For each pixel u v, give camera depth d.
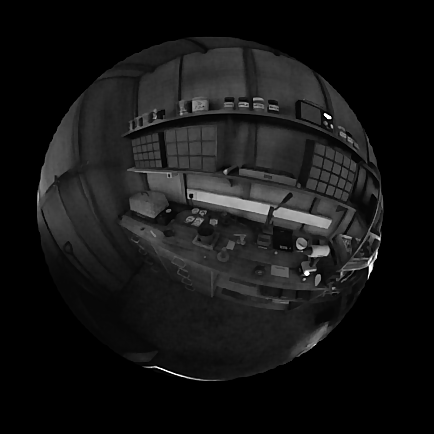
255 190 0.915
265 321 0.855
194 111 0.579
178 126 0.814
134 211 1.049
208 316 0.992
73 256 0.504
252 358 0.414
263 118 0.509
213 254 0.747
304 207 0.799
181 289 1.280
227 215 1.046
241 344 0.645
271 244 0.775
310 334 0.384
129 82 0.533
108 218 0.967
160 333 0.738
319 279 0.442
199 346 0.650
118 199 1.057
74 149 0.421
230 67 0.417
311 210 0.747
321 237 0.771
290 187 0.572
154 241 0.830
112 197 0.980
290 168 0.709
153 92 0.695
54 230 0.316
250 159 0.768
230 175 0.696
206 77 0.526
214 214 1.108
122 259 1.177
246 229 0.934
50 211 0.269
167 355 0.464
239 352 0.544
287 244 0.751
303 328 0.560
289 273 0.576
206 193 1.062
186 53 0.332
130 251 1.304
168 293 1.216
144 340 0.566
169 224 0.994
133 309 0.928
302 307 0.854
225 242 0.830
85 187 0.640
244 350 0.559
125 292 1.104
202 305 1.111
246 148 0.770
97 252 0.834
